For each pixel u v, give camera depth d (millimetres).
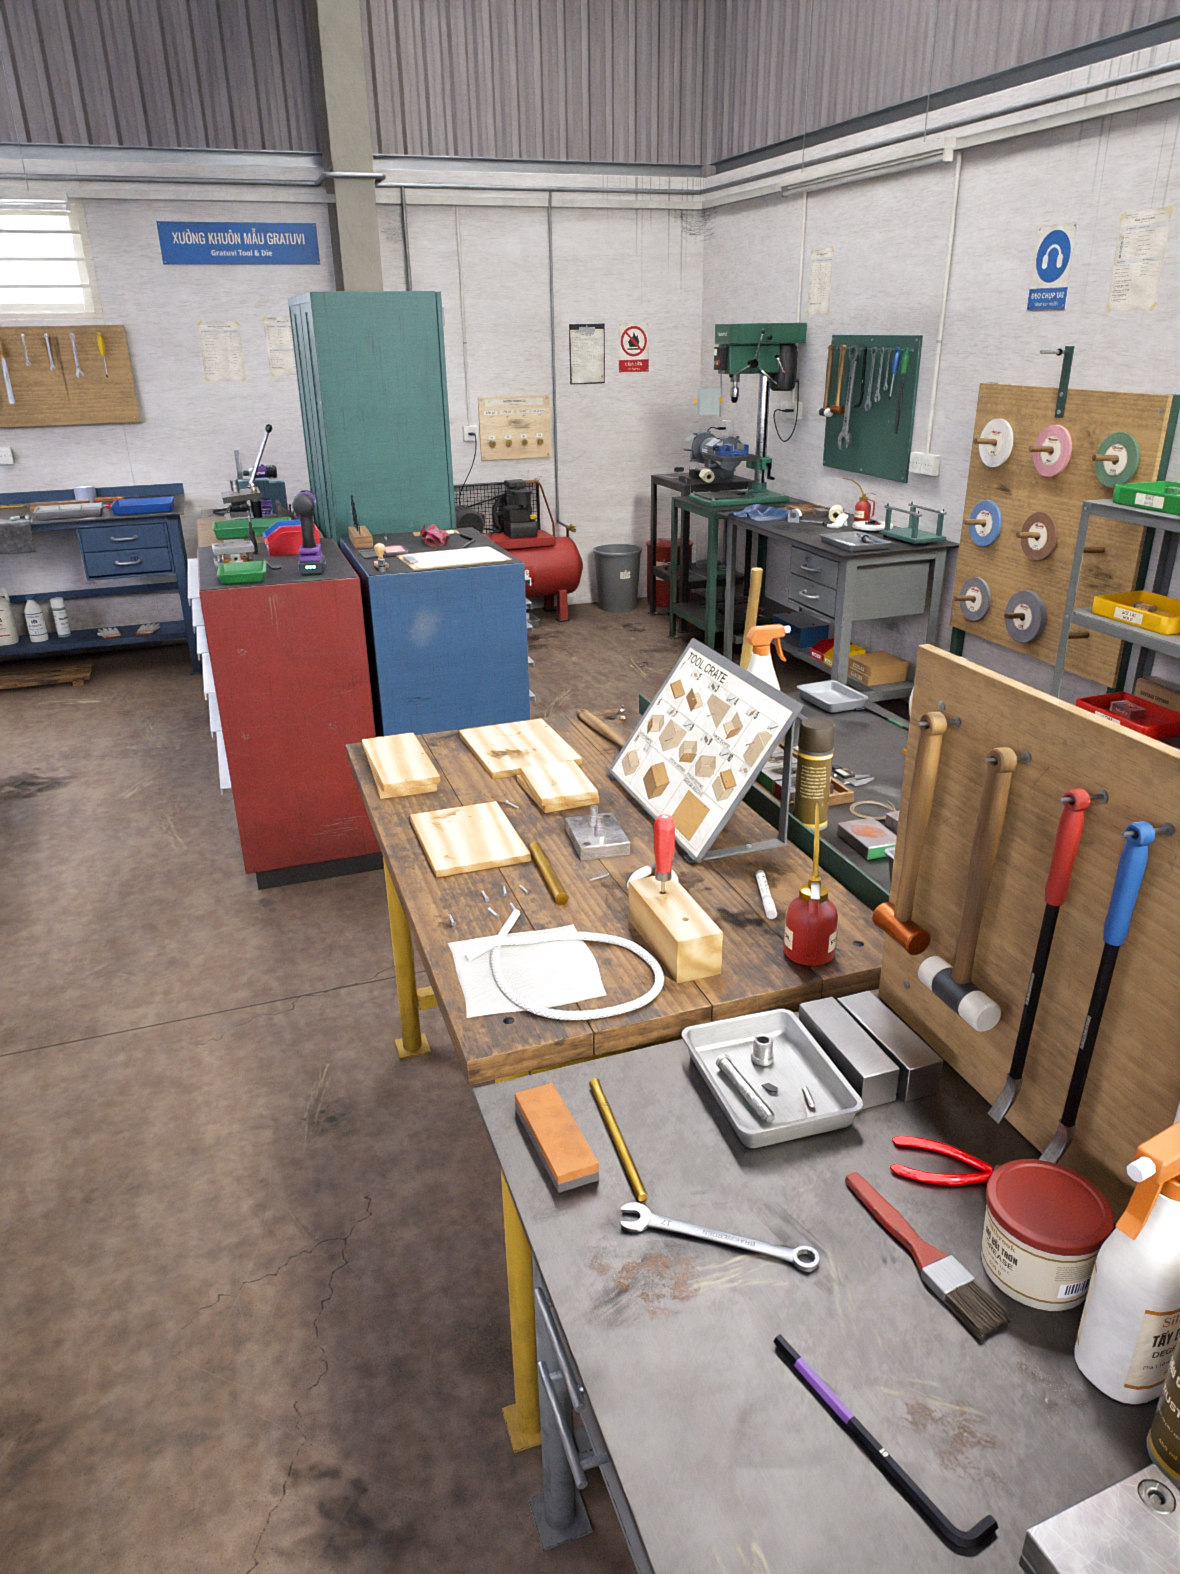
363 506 3828
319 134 5598
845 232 4966
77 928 3253
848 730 2483
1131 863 969
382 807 2077
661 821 1555
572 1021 1431
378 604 3229
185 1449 1734
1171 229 3345
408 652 3317
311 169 5508
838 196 4977
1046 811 1126
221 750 3624
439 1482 1678
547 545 6341
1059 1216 1020
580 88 5907
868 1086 1279
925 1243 1088
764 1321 1021
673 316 6417
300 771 3342
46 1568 1570
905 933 1312
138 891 3462
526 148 5950
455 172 5734
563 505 6635
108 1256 2098
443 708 3427
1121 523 3619
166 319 5546
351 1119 2450
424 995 2625
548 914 1691
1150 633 3198
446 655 3362
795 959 1550
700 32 6002
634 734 2190
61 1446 1742
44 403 5471
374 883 3488
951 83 4392
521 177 5851
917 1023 1419
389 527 3887
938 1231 1118
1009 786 1133
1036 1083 1207
